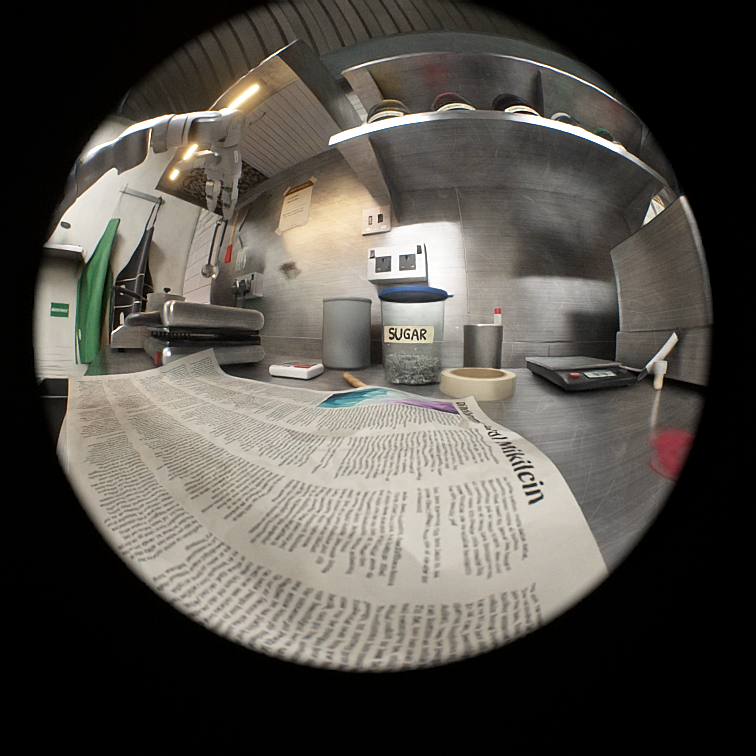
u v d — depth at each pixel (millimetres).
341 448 115
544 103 217
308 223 654
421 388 283
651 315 116
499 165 348
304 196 670
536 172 322
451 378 239
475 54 160
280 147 540
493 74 219
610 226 286
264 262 726
